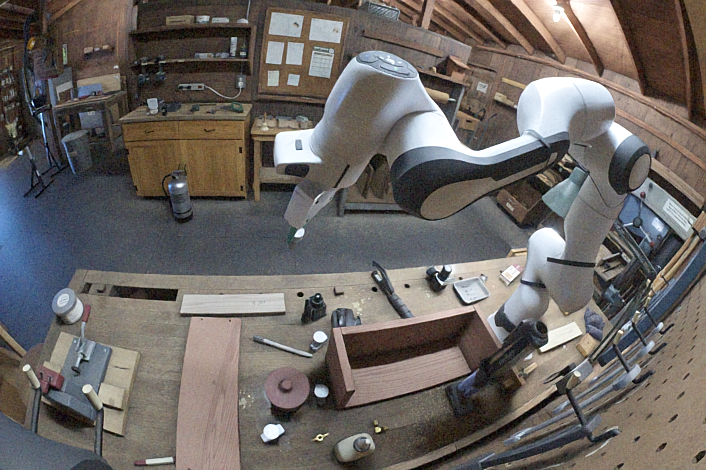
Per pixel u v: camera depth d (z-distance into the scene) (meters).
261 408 0.464
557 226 2.925
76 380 0.300
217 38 1.834
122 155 2.776
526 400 0.551
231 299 0.660
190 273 1.673
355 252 2.252
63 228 1.522
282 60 2.146
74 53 2.604
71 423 0.229
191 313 0.589
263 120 2.310
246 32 1.885
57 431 0.187
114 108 3.522
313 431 0.449
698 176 1.098
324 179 0.344
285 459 0.383
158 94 1.939
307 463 0.386
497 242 2.830
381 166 2.604
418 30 2.246
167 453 0.307
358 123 0.277
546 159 0.271
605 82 2.067
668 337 0.139
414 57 2.425
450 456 0.627
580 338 0.753
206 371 0.481
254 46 1.989
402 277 0.896
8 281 0.832
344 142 0.302
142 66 1.613
